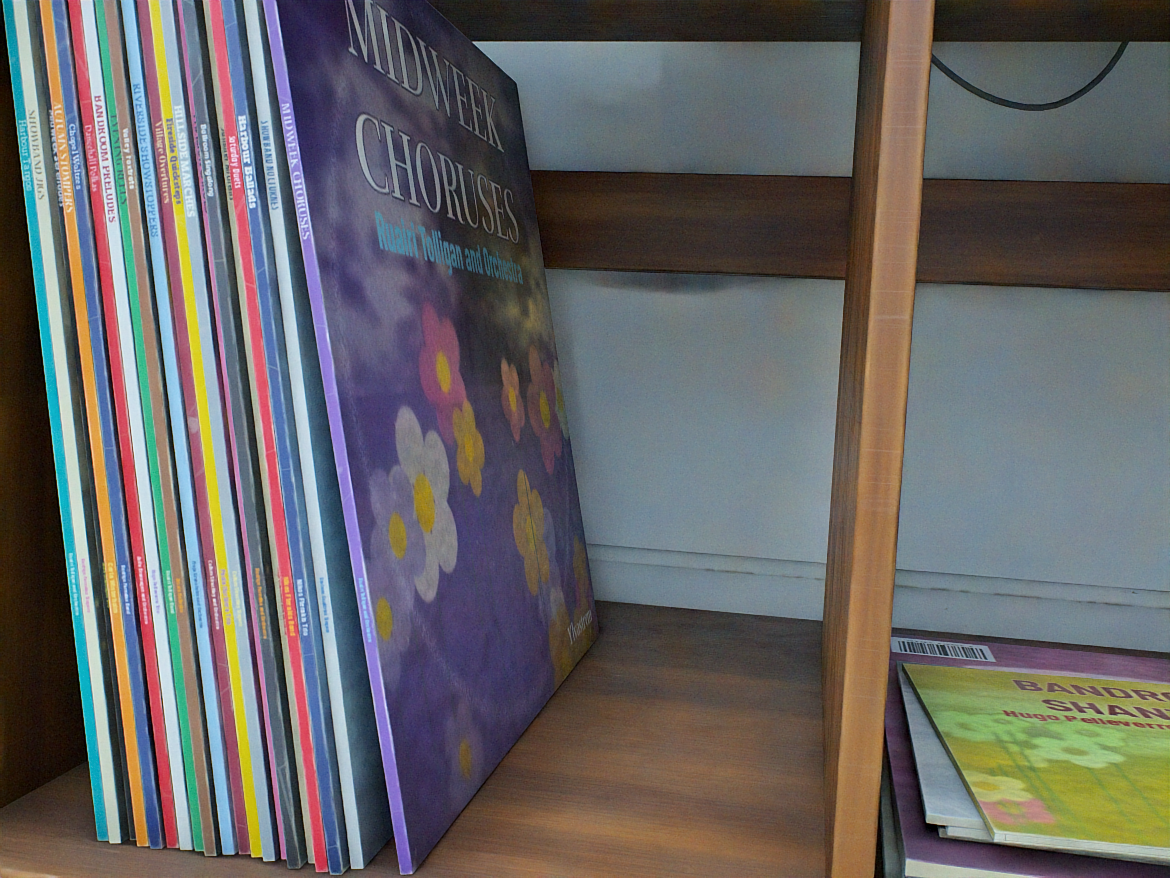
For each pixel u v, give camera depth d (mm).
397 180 432
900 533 745
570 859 374
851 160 737
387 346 398
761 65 743
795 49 739
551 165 773
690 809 420
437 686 399
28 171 360
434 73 498
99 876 347
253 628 361
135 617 363
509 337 559
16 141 379
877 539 322
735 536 766
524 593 522
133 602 362
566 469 640
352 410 361
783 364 753
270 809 361
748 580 752
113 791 367
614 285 770
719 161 752
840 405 576
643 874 366
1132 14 583
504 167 597
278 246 351
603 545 780
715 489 766
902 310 317
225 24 344
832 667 436
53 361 363
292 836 356
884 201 316
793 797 436
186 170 352
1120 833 336
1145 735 429
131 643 363
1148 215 664
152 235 356
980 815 351
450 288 478
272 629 355
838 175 739
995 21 606
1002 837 333
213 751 363
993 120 719
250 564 354
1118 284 669
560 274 777
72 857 358
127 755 366
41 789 409
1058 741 417
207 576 362
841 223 697
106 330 361
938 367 734
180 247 356
